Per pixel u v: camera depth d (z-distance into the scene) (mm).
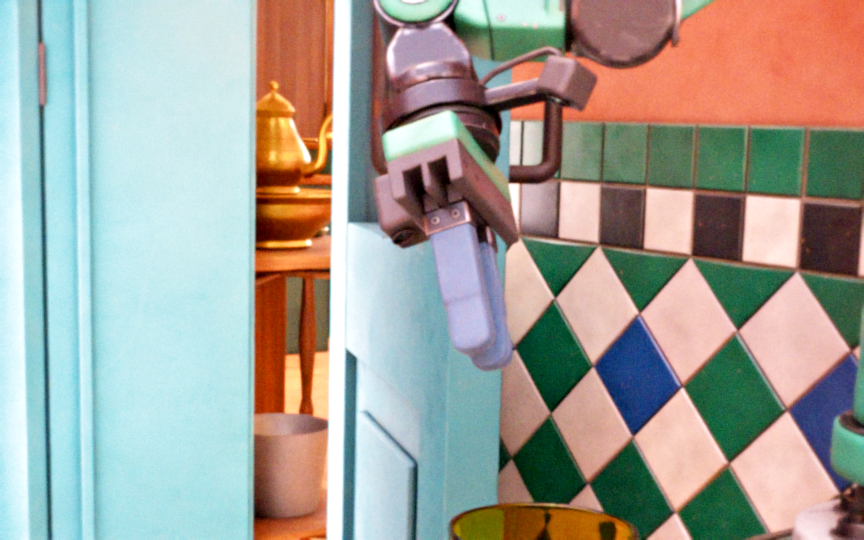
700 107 1012
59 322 2106
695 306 1022
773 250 959
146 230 2171
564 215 1130
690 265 1023
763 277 968
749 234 975
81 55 2053
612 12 638
